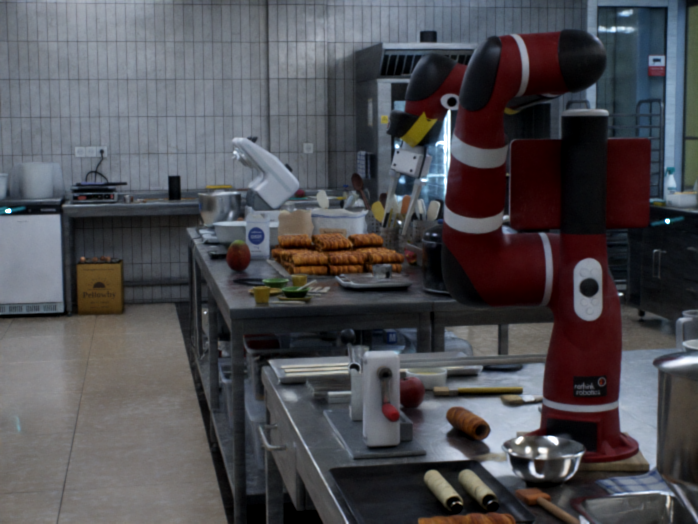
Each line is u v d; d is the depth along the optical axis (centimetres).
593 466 203.2
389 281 431.9
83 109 949.5
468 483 187.9
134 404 617.8
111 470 498.9
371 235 508.2
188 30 957.1
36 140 945.7
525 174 208.7
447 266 212.7
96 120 952.2
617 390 208.9
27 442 544.5
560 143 208.7
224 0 959.5
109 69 949.6
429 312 404.4
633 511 168.7
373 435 214.1
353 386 234.6
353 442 219.3
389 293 421.3
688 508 127.0
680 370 123.9
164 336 818.6
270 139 971.7
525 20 1005.7
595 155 203.8
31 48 937.2
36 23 935.7
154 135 961.7
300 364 293.3
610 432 207.5
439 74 230.7
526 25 1006.3
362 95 952.9
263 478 418.7
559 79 194.5
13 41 934.2
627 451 206.5
